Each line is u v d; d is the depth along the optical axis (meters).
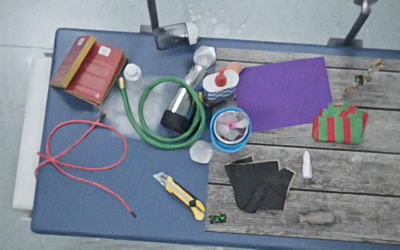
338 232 1.939
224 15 2.830
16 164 2.672
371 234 1.938
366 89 2.044
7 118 2.718
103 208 1.954
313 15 2.831
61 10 2.833
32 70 2.170
